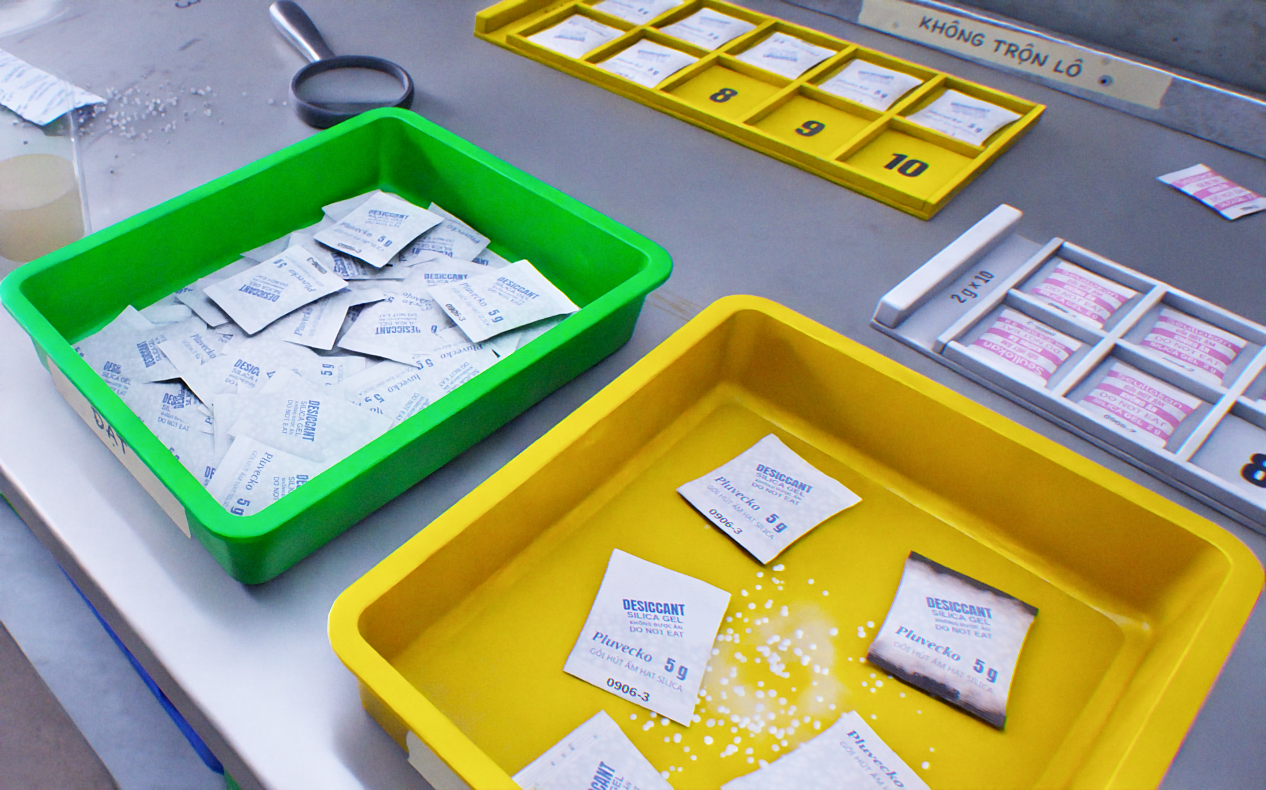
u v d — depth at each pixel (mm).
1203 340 473
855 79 668
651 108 672
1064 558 384
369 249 540
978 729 345
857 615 381
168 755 1039
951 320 498
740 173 610
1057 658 363
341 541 425
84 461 466
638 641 374
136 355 508
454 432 434
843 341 425
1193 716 297
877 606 383
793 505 414
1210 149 604
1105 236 547
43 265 495
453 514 369
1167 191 575
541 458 387
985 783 331
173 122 688
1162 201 568
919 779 331
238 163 649
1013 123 629
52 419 487
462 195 565
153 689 1069
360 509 420
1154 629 363
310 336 498
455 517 368
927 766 336
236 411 465
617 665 369
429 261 543
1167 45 619
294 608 402
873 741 342
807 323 435
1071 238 548
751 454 437
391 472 418
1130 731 303
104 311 528
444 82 713
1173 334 477
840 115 646
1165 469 420
